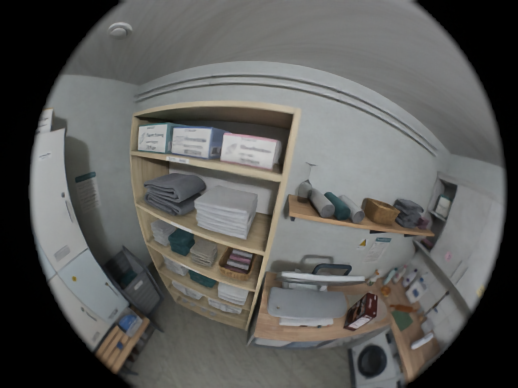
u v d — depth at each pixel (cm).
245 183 88.4
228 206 59.5
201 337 79.0
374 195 79.6
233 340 87.0
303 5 15.4
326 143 75.5
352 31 21.0
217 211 60.1
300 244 98.0
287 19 25.0
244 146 51.5
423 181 67.7
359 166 76.1
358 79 54.8
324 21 21.4
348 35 24.4
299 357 70.3
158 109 43.9
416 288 55.9
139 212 67.0
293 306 68.4
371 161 73.7
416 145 61.7
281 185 47.5
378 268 98.3
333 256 98.2
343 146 74.3
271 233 53.7
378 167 73.8
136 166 59.7
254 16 24.4
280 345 77.8
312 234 94.2
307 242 96.7
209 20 23.7
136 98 77.7
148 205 66.3
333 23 20.8
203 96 74.9
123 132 79.1
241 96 73.1
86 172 43.6
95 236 53.6
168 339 57.9
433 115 35.0
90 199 50.5
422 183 68.4
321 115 70.9
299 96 69.1
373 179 76.7
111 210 79.1
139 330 35.6
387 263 95.4
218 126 79.5
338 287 95.8
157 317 77.2
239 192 80.9
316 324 58.5
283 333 55.6
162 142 52.2
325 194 81.0
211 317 103.5
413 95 35.8
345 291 90.4
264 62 63.9
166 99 77.2
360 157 74.3
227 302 80.5
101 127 49.5
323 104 68.5
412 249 87.1
